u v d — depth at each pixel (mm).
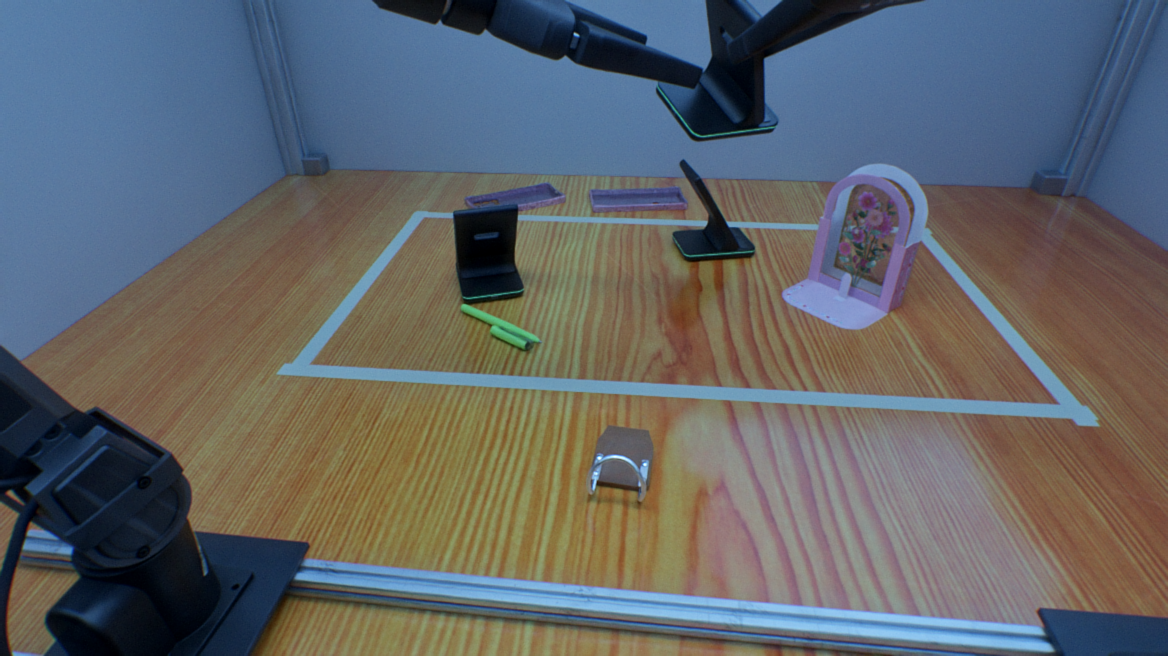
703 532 533
